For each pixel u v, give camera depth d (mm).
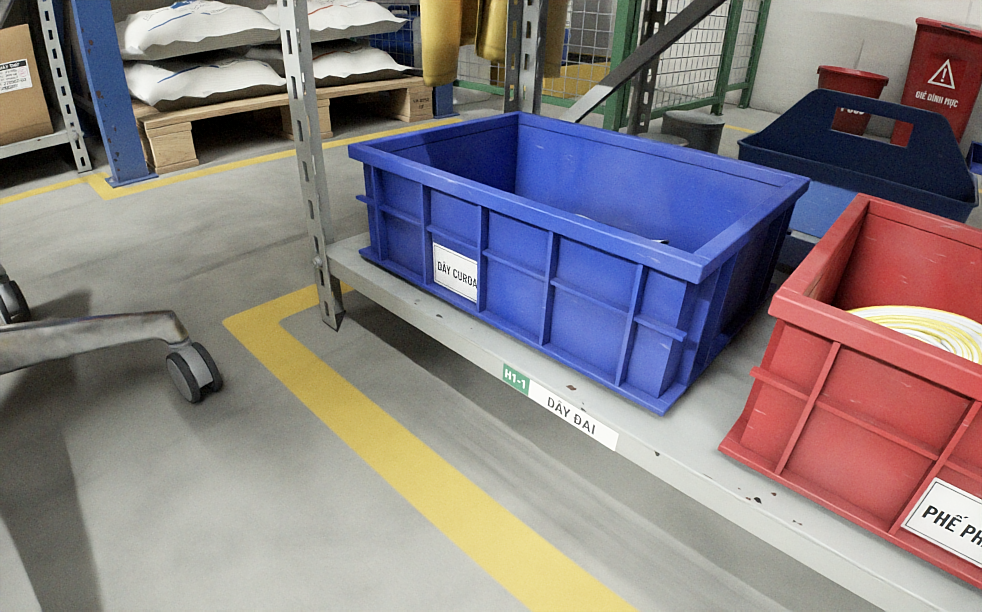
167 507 477
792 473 370
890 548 327
